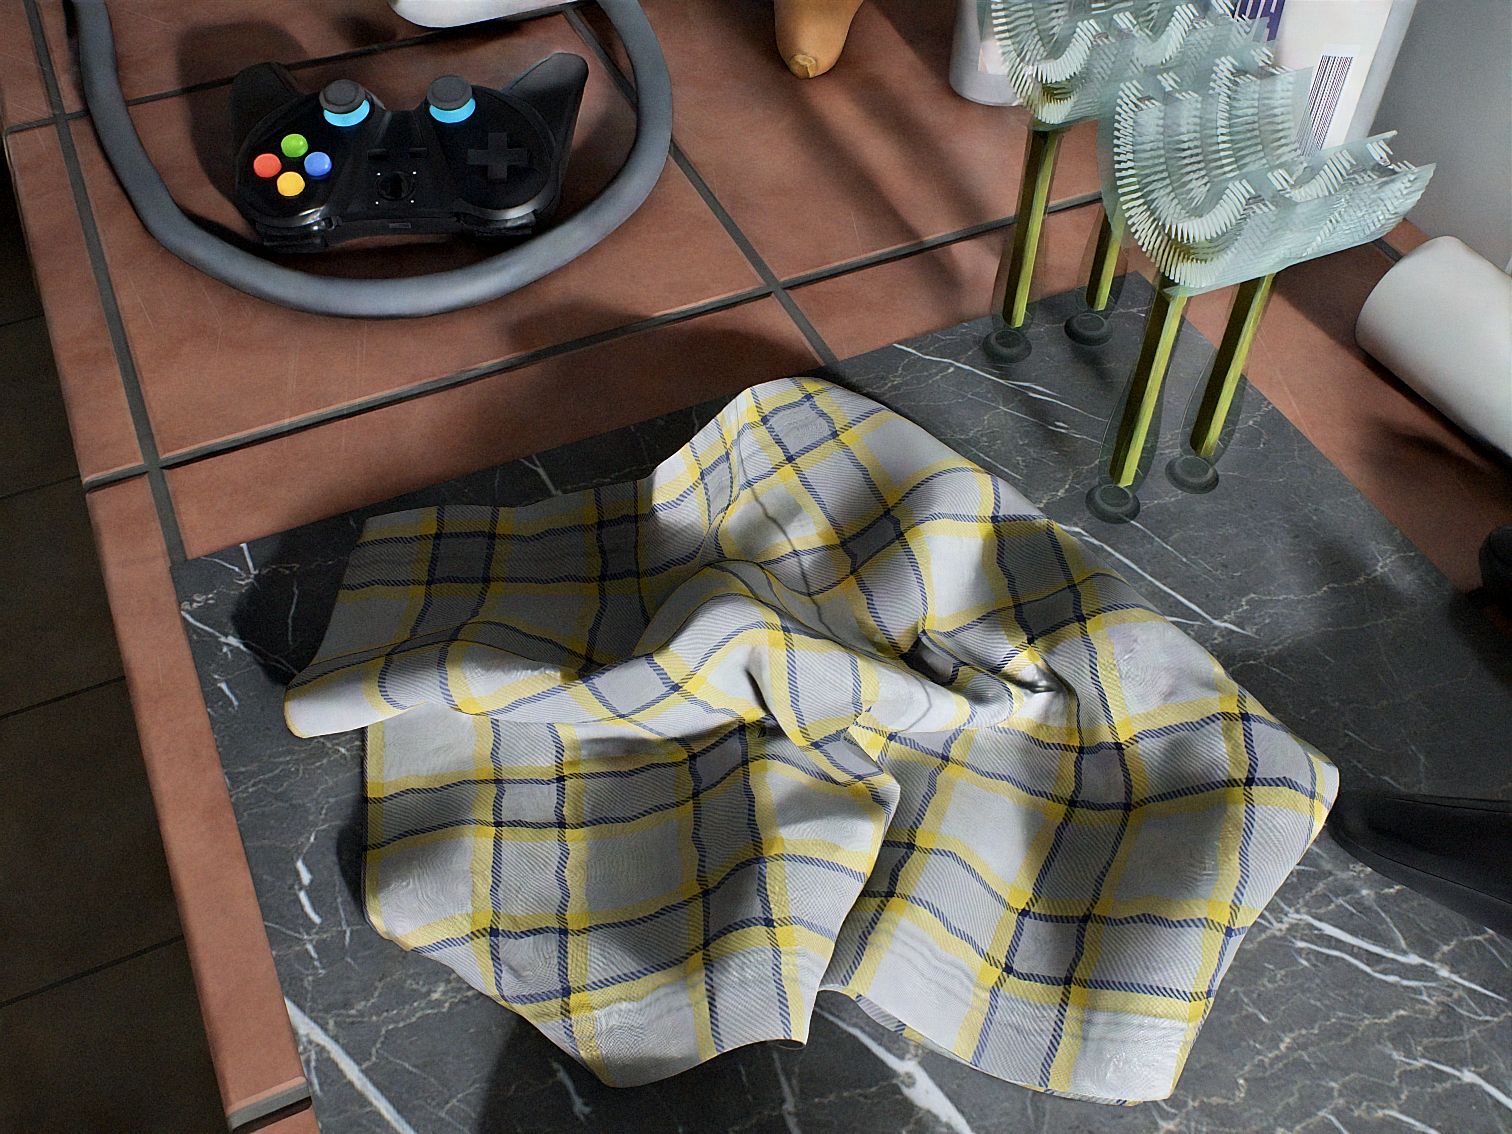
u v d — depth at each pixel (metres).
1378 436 0.546
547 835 0.420
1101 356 0.572
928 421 0.547
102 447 0.534
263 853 0.424
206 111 0.680
